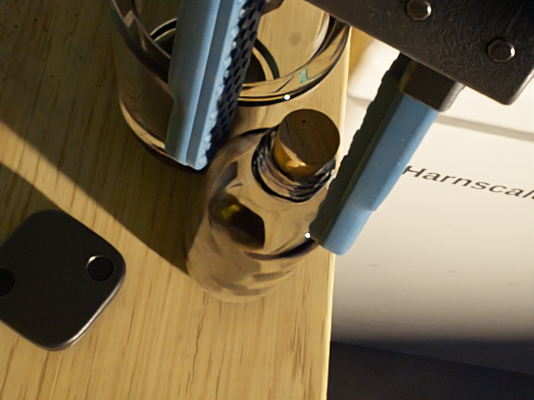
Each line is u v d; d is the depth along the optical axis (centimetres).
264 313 24.8
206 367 23.7
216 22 14.4
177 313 24.1
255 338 24.4
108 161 25.6
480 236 61.0
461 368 121.6
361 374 117.2
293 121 16.2
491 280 72.6
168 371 23.3
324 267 25.9
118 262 23.4
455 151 46.6
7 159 24.8
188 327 24.0
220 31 14.5
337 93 28.9
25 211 24.2
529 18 10.4
